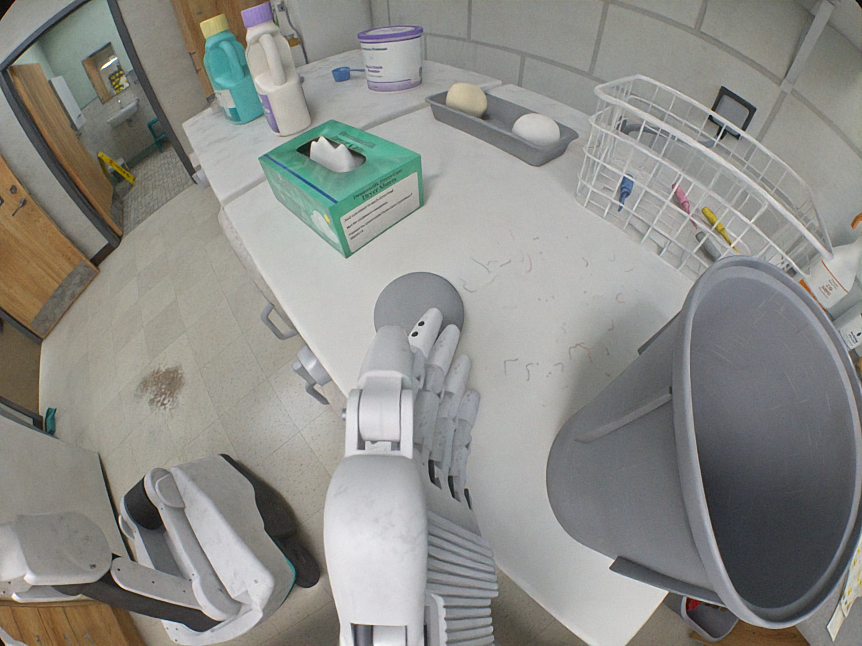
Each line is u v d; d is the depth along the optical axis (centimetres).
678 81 39.5
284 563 69.9
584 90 58.0
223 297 150.1
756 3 14.2
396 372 7.3
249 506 81.2
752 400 13.1
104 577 27.8
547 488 20.1
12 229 80.7
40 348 136.1
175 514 62.4
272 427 116.7
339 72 59.8
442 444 15.1
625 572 9.9
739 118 32.3
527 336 26.6
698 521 5.2
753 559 7.5
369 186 27.1
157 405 119.3
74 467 77.1
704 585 5.4
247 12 27.6
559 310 27.9
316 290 29.5
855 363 27.6
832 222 26.7
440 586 7.6
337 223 27.2
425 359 15.6
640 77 29.6
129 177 234.5
